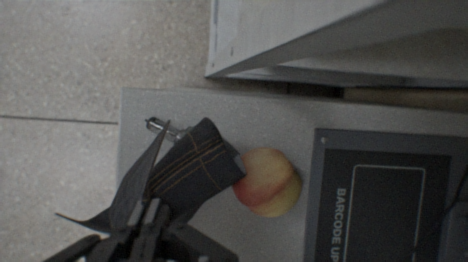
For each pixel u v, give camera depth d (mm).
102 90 1333
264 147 455
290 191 430
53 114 1324
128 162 477
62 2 1287
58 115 1327
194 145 308
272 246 511
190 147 307
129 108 470
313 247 511
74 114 1332
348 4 133
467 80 515
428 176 515
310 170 502
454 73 511
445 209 526
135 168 394
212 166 300
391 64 500
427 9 109
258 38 308
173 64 1349
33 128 1322
